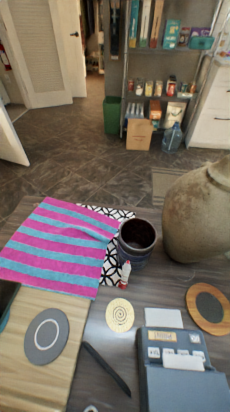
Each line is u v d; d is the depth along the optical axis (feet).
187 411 0.735
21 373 0.983
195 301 1.267
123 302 1.271
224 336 1.160
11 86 9.986
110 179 5.963
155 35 5.361
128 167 6.450
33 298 1.230
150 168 6.439
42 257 1.484
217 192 0.893
